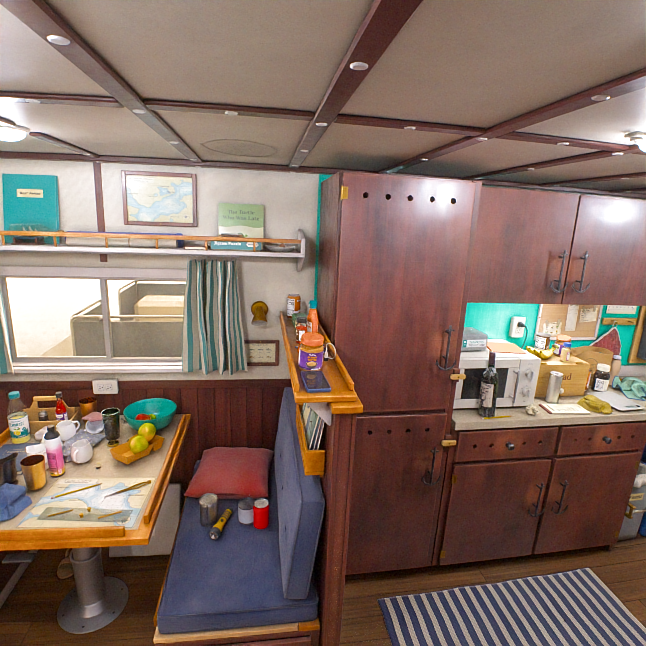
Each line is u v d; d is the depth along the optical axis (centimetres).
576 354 224.2
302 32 53.2
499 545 204.9
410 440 181.0
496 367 190.0
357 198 151.7
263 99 84.6
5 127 112.9
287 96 81.9
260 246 182.4
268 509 168.1
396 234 157.3
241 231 193.1
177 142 130.4
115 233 180.8
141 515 137.6
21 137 119.0
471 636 174.3
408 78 68.4
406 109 87.2
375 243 156.9
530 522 204.3
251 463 194.9
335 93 74.8
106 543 126.0
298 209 197.0
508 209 177.3
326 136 119.3
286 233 198.9
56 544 123.6
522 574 208.7
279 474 185.5
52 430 151.1
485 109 83.7
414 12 46.6
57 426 179.4
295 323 172.7
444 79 67.9
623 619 182.6
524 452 192.5
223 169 187.5
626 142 103.4
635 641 171.9
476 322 226.2
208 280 187.9
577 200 181.1
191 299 192.4
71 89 80.7
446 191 156.1
